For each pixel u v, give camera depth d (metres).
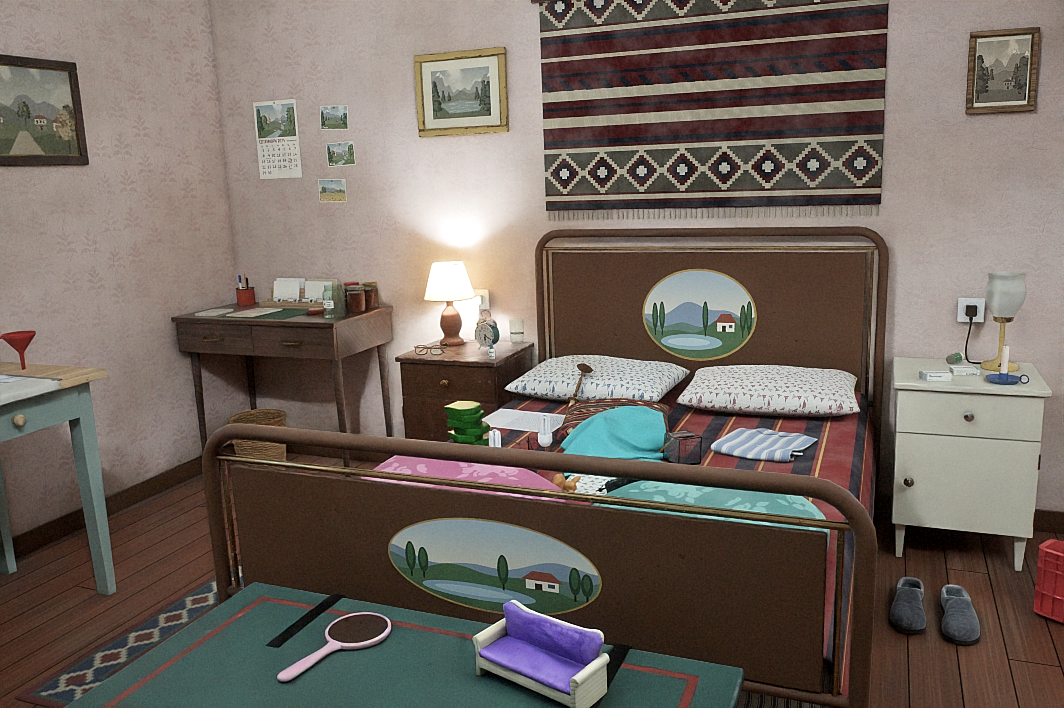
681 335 3.396
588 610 1.573
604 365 3.188
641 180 3.392
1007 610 2.567
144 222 3.709
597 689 1.303
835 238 3.172
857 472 2.382
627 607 1.541
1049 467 3.053
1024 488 2.721
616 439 2.504
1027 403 2.670
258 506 1.825
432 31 3.608
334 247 4.004
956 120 2.948
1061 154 2.852
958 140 2.958
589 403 2.741
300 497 1.777
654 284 3.397
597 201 3.477
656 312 3.416
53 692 2.324
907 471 2.846
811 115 3.111
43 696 2.307
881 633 2.472
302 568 1.813
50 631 2.658
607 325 3.505
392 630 1.535
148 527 3.450
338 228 3.976
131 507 3.674
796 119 3.133
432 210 3.775
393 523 1.700
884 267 3.058
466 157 3.664
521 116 3.535
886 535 3.118
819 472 2.348
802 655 1.436
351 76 3.794
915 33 2.943
